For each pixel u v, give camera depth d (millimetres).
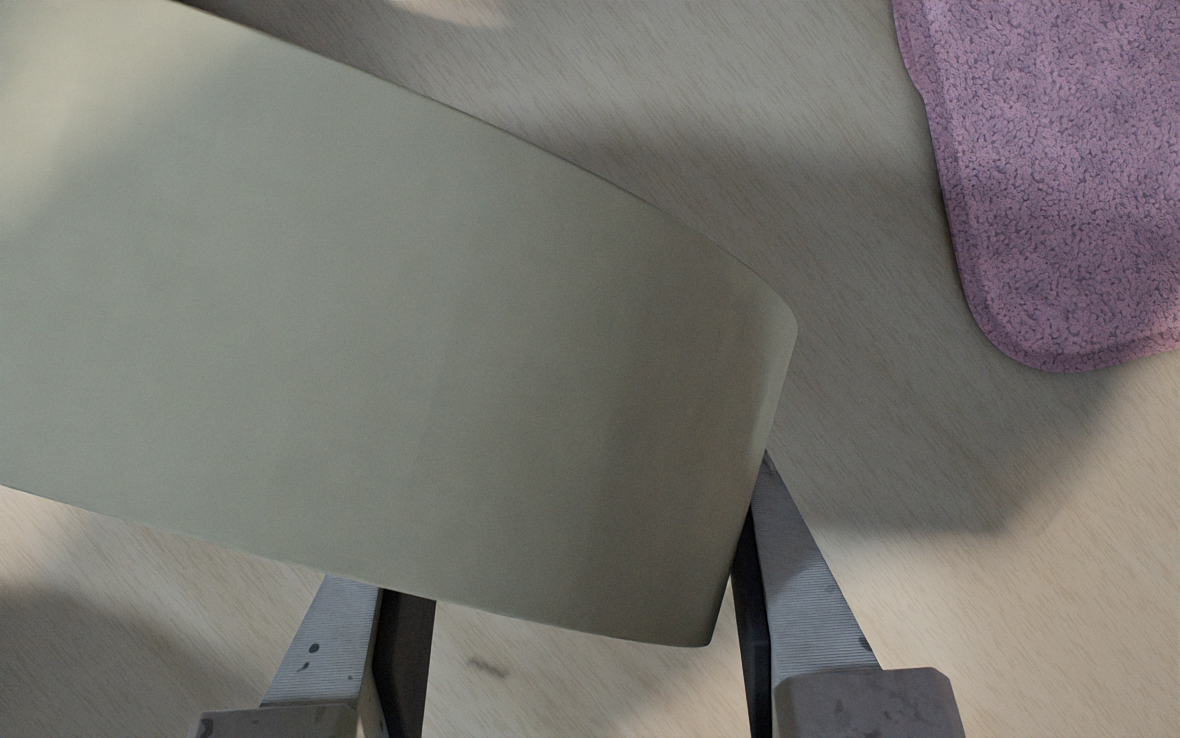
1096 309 270
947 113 262
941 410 273
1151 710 282
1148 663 281
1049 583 278
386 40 260
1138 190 267
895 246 269
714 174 266
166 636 269
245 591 269
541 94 262
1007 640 278
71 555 266
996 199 265
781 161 266
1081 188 266
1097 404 274
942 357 272
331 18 259
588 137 264
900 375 272
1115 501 277
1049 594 278
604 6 261
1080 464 275
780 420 271
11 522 265
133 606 268
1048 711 281
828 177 267
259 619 270
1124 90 263
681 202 266
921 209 268
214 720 129
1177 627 280
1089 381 274
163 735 271
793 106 265
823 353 270
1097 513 277
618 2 261
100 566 267
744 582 147
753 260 268
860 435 272
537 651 273
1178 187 268
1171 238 269
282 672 138
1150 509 277
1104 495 276
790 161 266
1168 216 268
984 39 261
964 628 278
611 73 262
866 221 268
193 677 270
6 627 267
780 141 266
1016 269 268
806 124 265
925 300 270
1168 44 263
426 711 273
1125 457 276
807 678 127
